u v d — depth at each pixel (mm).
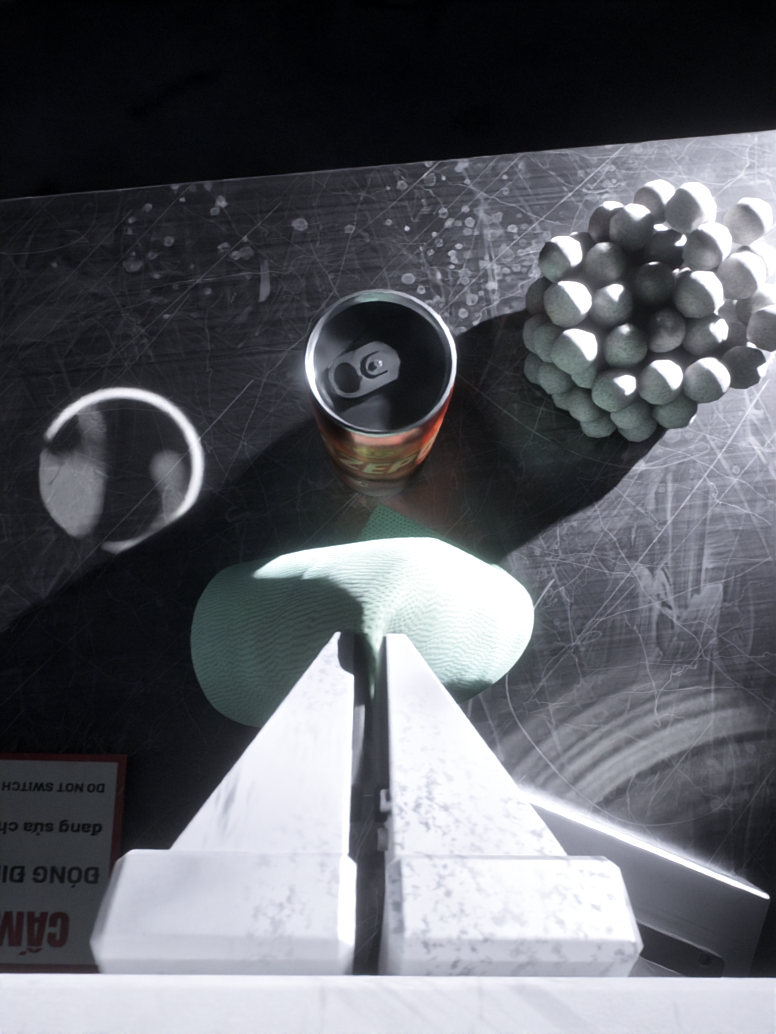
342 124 1335
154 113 1331
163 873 80
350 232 375
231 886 79
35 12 1359
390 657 122
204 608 298
